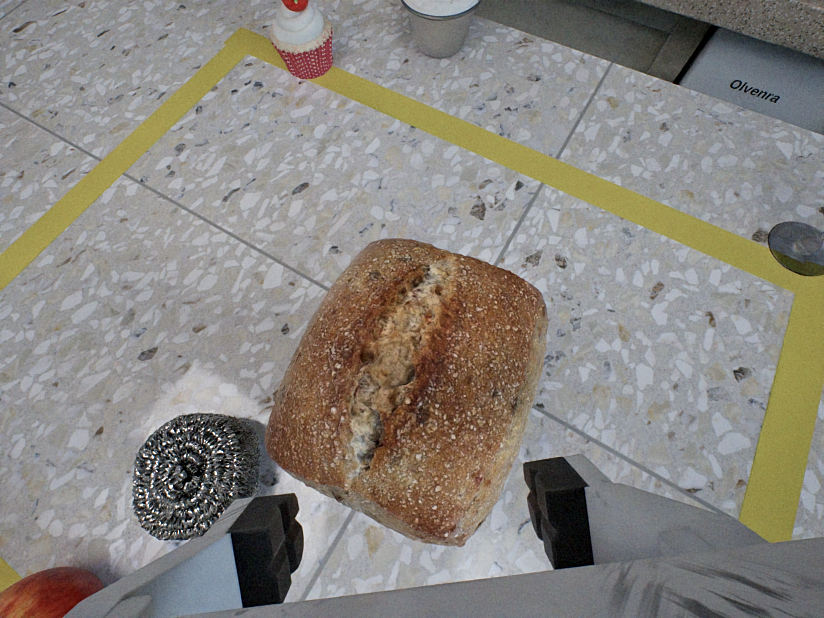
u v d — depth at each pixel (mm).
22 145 413
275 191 379
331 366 217
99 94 437
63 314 340
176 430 263
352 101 419
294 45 394
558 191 367
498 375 219
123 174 394
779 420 287
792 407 290
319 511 277
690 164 373
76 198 385
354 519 274
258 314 333
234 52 453
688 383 299
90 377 318
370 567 263
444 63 434
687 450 282
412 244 274
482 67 430
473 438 208
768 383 297
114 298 344
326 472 216
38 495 287
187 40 464
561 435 289
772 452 279
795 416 288
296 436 223
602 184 368
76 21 485
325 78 432
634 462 281
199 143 405
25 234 371
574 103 406
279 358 318
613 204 360
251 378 313
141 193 384
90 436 301
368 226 361
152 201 380
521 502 274
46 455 297
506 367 223
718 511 268
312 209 370
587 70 422
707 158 375
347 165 388
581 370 306
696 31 470
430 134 398
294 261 350
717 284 328
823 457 277
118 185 389
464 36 422
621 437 287
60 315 340
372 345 215
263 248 357
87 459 295
